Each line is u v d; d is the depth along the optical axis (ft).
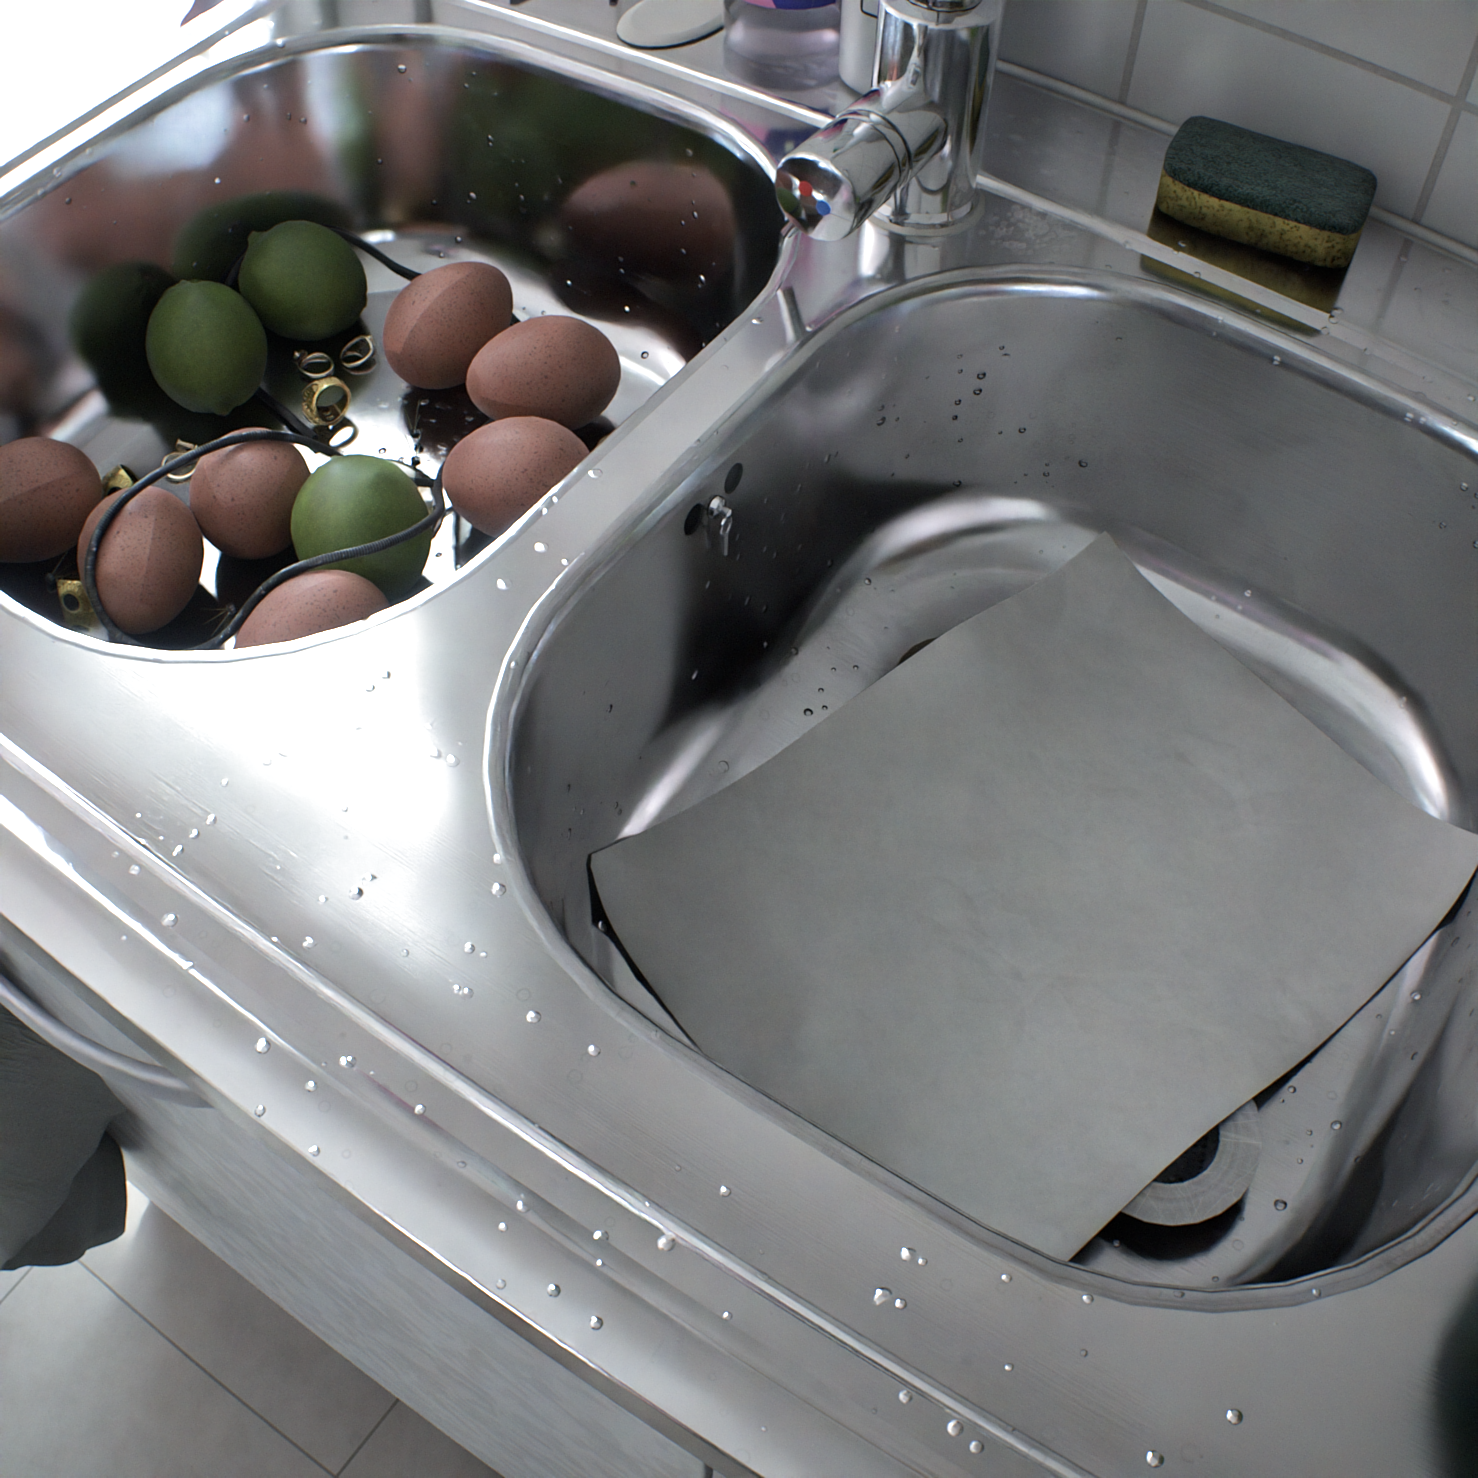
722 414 1.867
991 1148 1.794
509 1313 1.231
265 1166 2.002
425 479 2.436
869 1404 1.175
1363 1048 1.885
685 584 1.922
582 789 1.900
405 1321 2.306
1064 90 2.330
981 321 2.106
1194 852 2.068
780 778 2.123
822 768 2.126
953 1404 1.169
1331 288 2.045
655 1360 1.183
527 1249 1.238
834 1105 1.847
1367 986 1.938
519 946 1.425
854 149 1.849
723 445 1.849
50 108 2.305
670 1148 1.308
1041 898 2.033
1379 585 2.127
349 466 2.216
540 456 2.245
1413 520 2.025
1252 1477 1.133
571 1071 1.350
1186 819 2.101
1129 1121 1.769
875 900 2.027
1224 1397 1.174
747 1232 1.263
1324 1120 1.830
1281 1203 1.766
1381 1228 1.500
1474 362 1.960
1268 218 2.038
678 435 1.843
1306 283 2.049
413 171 2.668
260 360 2.517
